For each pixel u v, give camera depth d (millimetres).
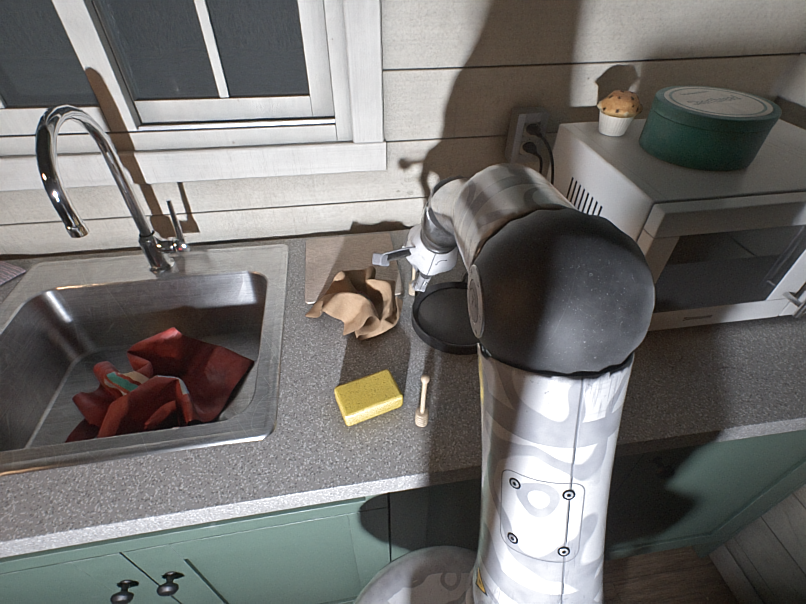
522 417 227
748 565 1221
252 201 973
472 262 263
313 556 854
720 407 685
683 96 736
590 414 218
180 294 933
